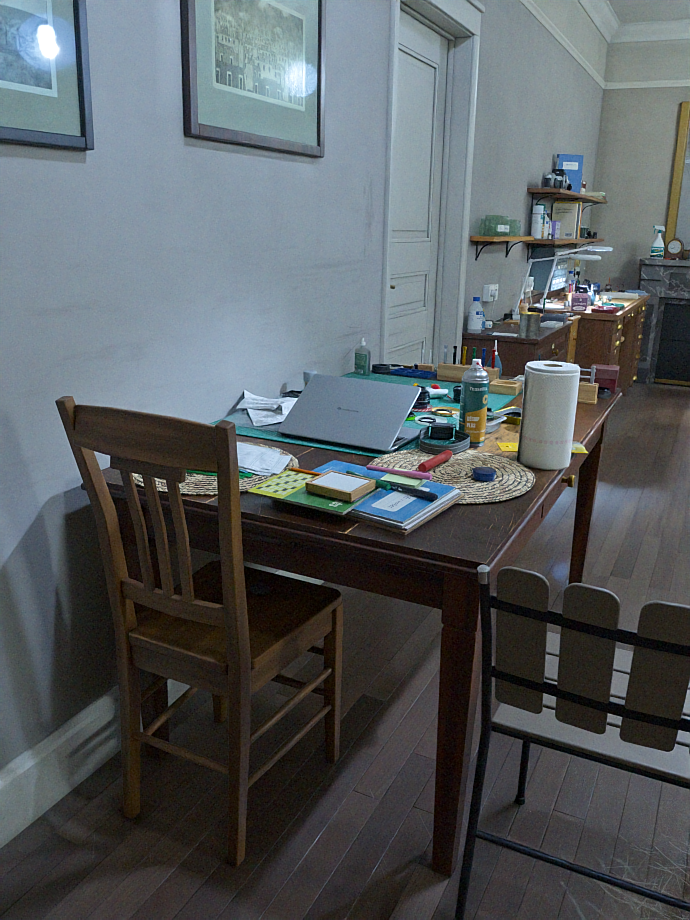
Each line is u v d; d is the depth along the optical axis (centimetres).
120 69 156.1
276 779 179.8
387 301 293.1
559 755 189.8
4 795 155.9
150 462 128.9
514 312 444.9
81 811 168.0
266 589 171.1
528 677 120.9
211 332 198.7
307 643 164.4
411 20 302.5
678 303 628.2
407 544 128.2
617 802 174.0
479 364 179.0
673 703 110.1
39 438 152.7
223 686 146.8
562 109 510.2
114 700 184.0
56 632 165.0
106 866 153.5
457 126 349.3
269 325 223.4
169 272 180.3
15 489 149.2
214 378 203.1
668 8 555.7
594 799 174.9
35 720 163.0
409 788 177.7
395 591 139.8
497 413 212.9
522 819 168.7
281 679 185.7
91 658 176.3
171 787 176.2
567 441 168.0
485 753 130.3
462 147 350.8
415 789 177.4
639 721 114.0
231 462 124.1
